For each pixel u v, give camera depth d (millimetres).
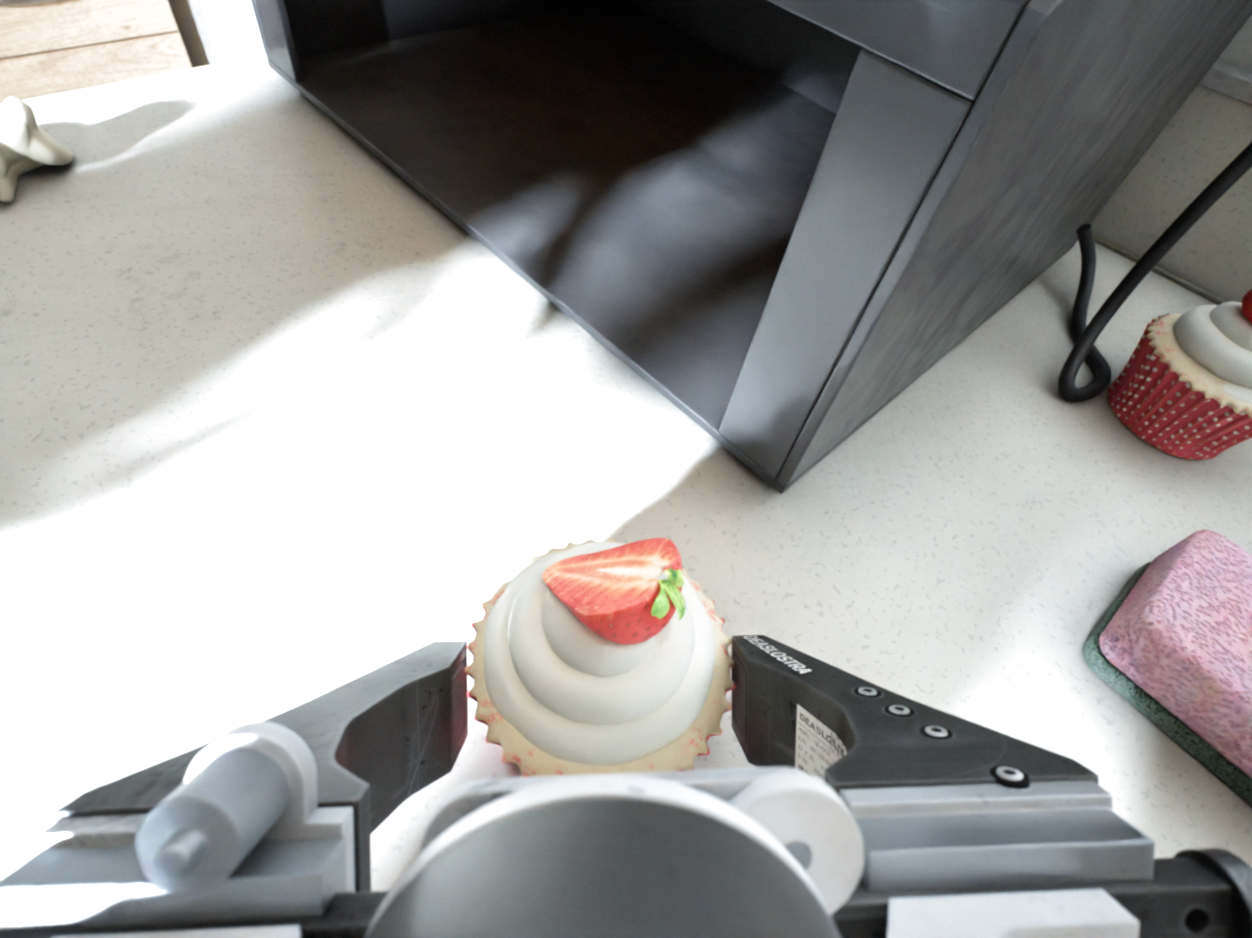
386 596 208
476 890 57
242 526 215
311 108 380
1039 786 100
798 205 374
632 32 495
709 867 59
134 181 315
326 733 117
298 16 380
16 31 1011
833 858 74
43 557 199
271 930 80
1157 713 217
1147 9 171
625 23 504
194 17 1204
